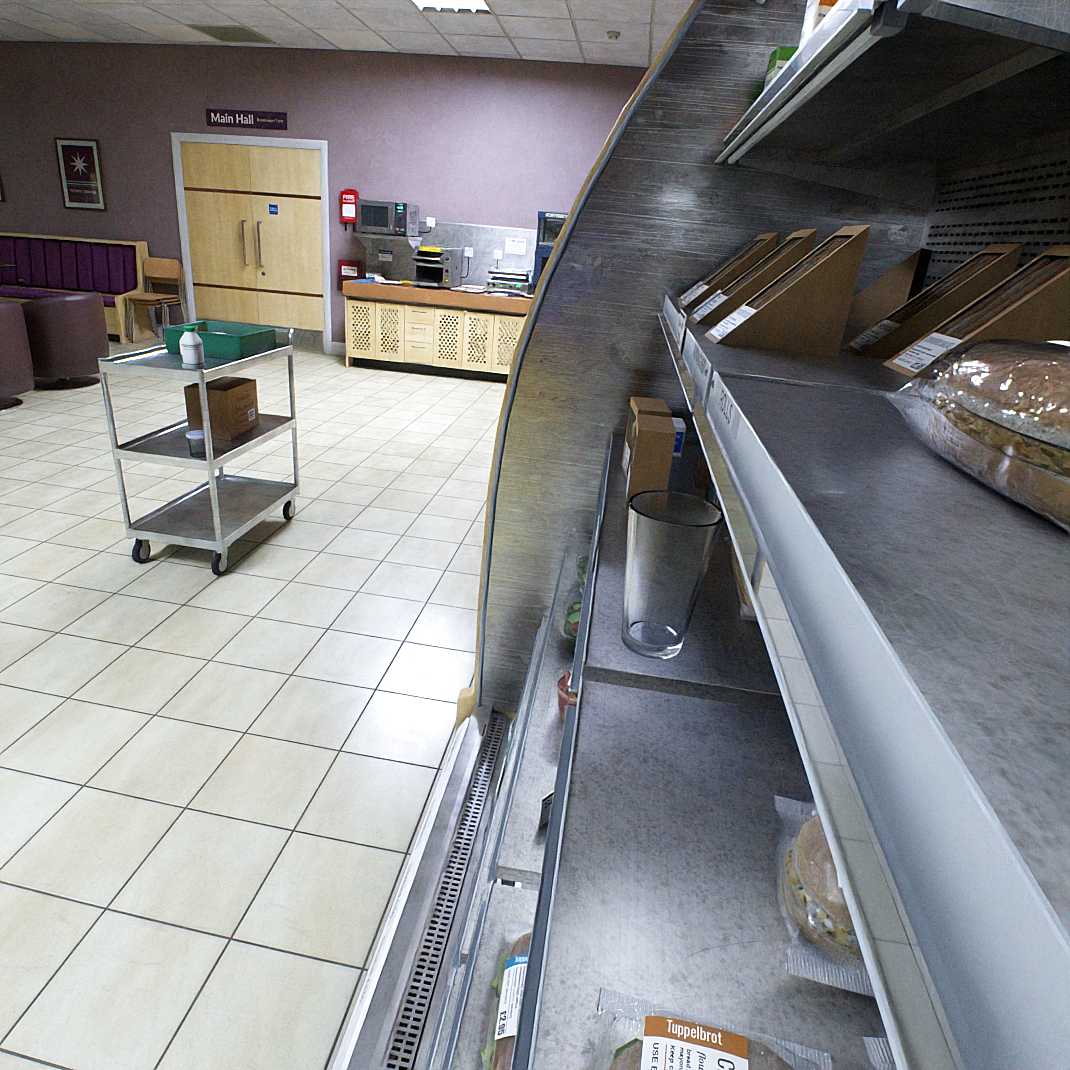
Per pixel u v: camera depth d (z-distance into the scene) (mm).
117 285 7482
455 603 2787
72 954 1341
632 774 506
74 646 2290
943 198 1103
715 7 1088
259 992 1314
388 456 4462
